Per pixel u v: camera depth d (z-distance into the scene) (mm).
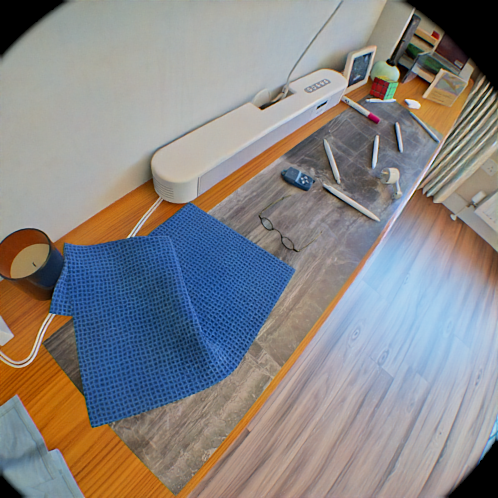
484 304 1455
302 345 424
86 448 317
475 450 1062
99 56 287
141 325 395
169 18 316
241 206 528
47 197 368
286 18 478
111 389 352
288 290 462
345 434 1044
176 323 391
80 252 415
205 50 401
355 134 701
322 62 724
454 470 1013
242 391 380
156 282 410
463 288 1479
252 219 518
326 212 556
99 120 351
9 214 335
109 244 434
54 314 380
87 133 351
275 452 981
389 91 779
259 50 495
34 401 330
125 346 380
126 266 425
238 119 542
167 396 360
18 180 315
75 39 251
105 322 388
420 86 954
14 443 300
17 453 295
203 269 449
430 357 1251
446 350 1281
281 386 1096
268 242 500
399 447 1044
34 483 275
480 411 1157
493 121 1196
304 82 657
